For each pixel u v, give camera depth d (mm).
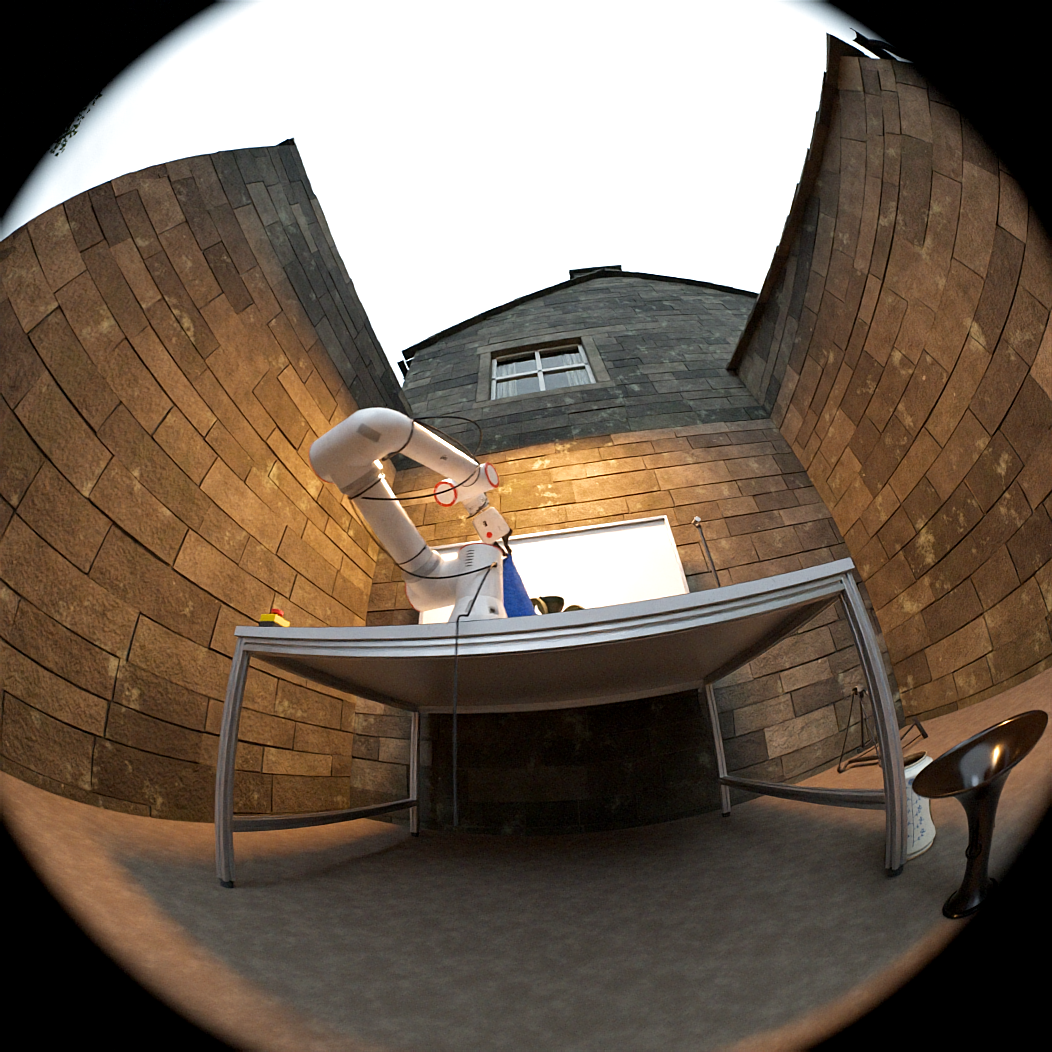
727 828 996
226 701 681
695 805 1371
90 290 423
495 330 4746
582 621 679
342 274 2365
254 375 1505
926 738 738
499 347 4367
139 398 807
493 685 1211
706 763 1496
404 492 3101
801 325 1981
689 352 3645
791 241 1664
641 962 295
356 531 2474
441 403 3818
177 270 848
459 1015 164
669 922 429
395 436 689
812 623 1762
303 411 1954
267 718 1293
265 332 1563
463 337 4803
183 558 1035
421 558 847
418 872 862
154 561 883
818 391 2028
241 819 538
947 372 800
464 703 1665
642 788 1501
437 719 1924
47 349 312
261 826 588
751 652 1100
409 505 2990
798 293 1866
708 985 165
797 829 697
